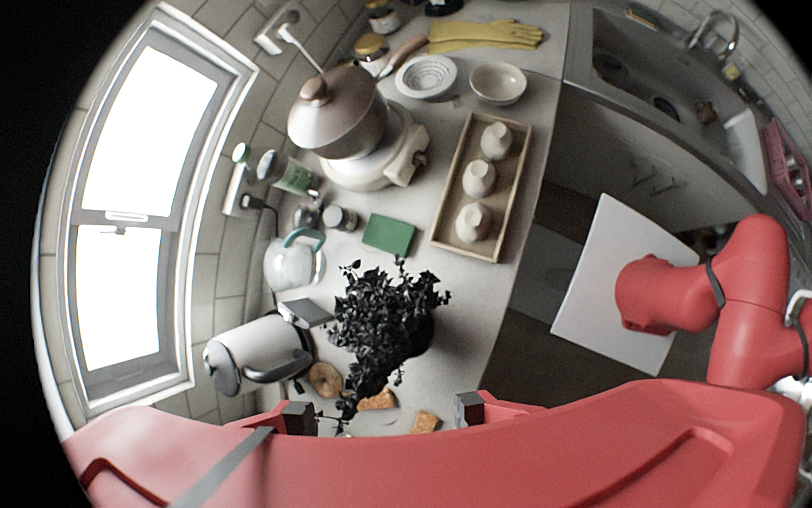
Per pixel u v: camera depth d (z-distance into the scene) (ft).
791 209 1.030
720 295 0.696
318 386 1.749
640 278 1.415
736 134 1.483
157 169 0.723
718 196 1.766
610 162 2.483
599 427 0.171
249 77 0.993
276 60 1.052
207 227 1.165
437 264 1.648
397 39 1.559
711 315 0.863
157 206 0.821
